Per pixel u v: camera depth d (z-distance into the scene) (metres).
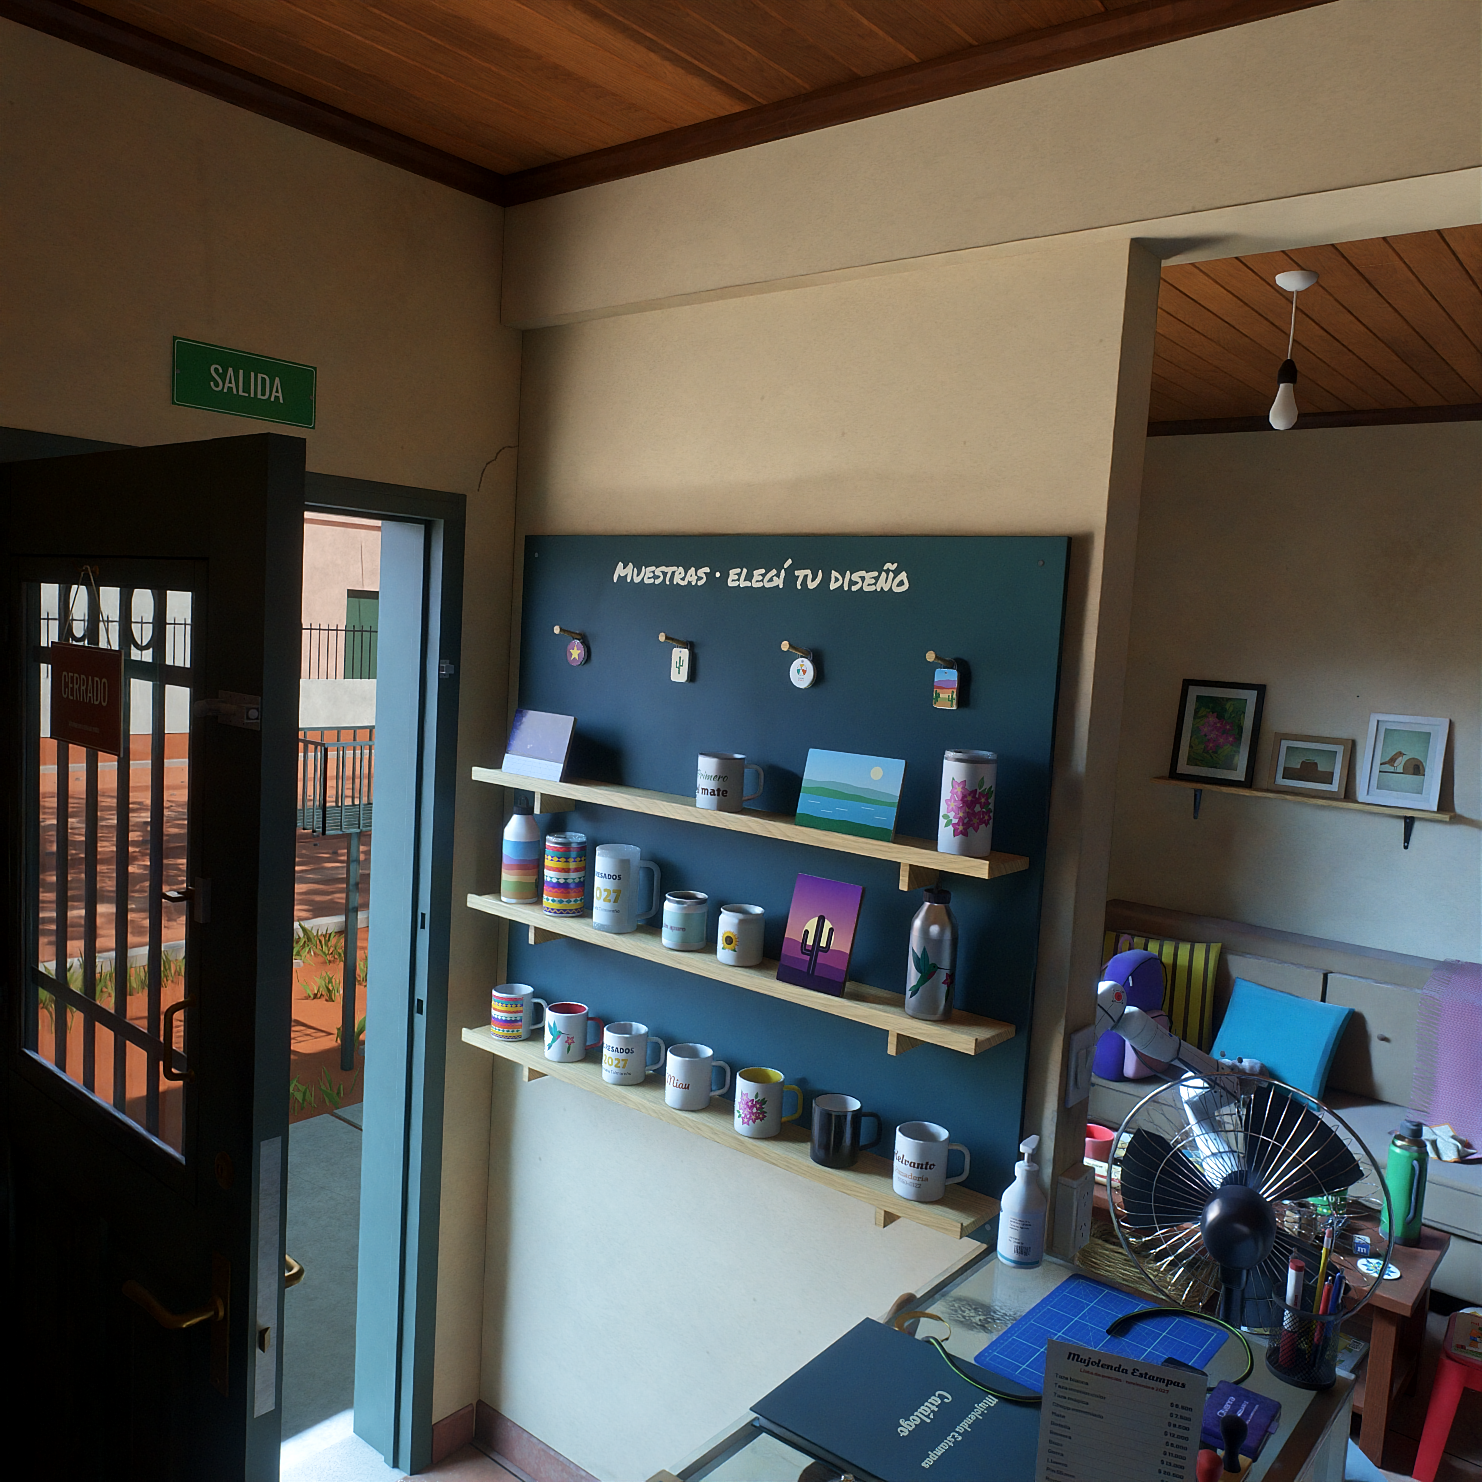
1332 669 4.387
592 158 2.315
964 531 1.949
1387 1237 3.083
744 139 2.103
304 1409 2.855
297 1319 3.210
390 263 2.320
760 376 2.191
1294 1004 4.035
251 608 1.321
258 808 1.325
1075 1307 1.682
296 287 2.181
